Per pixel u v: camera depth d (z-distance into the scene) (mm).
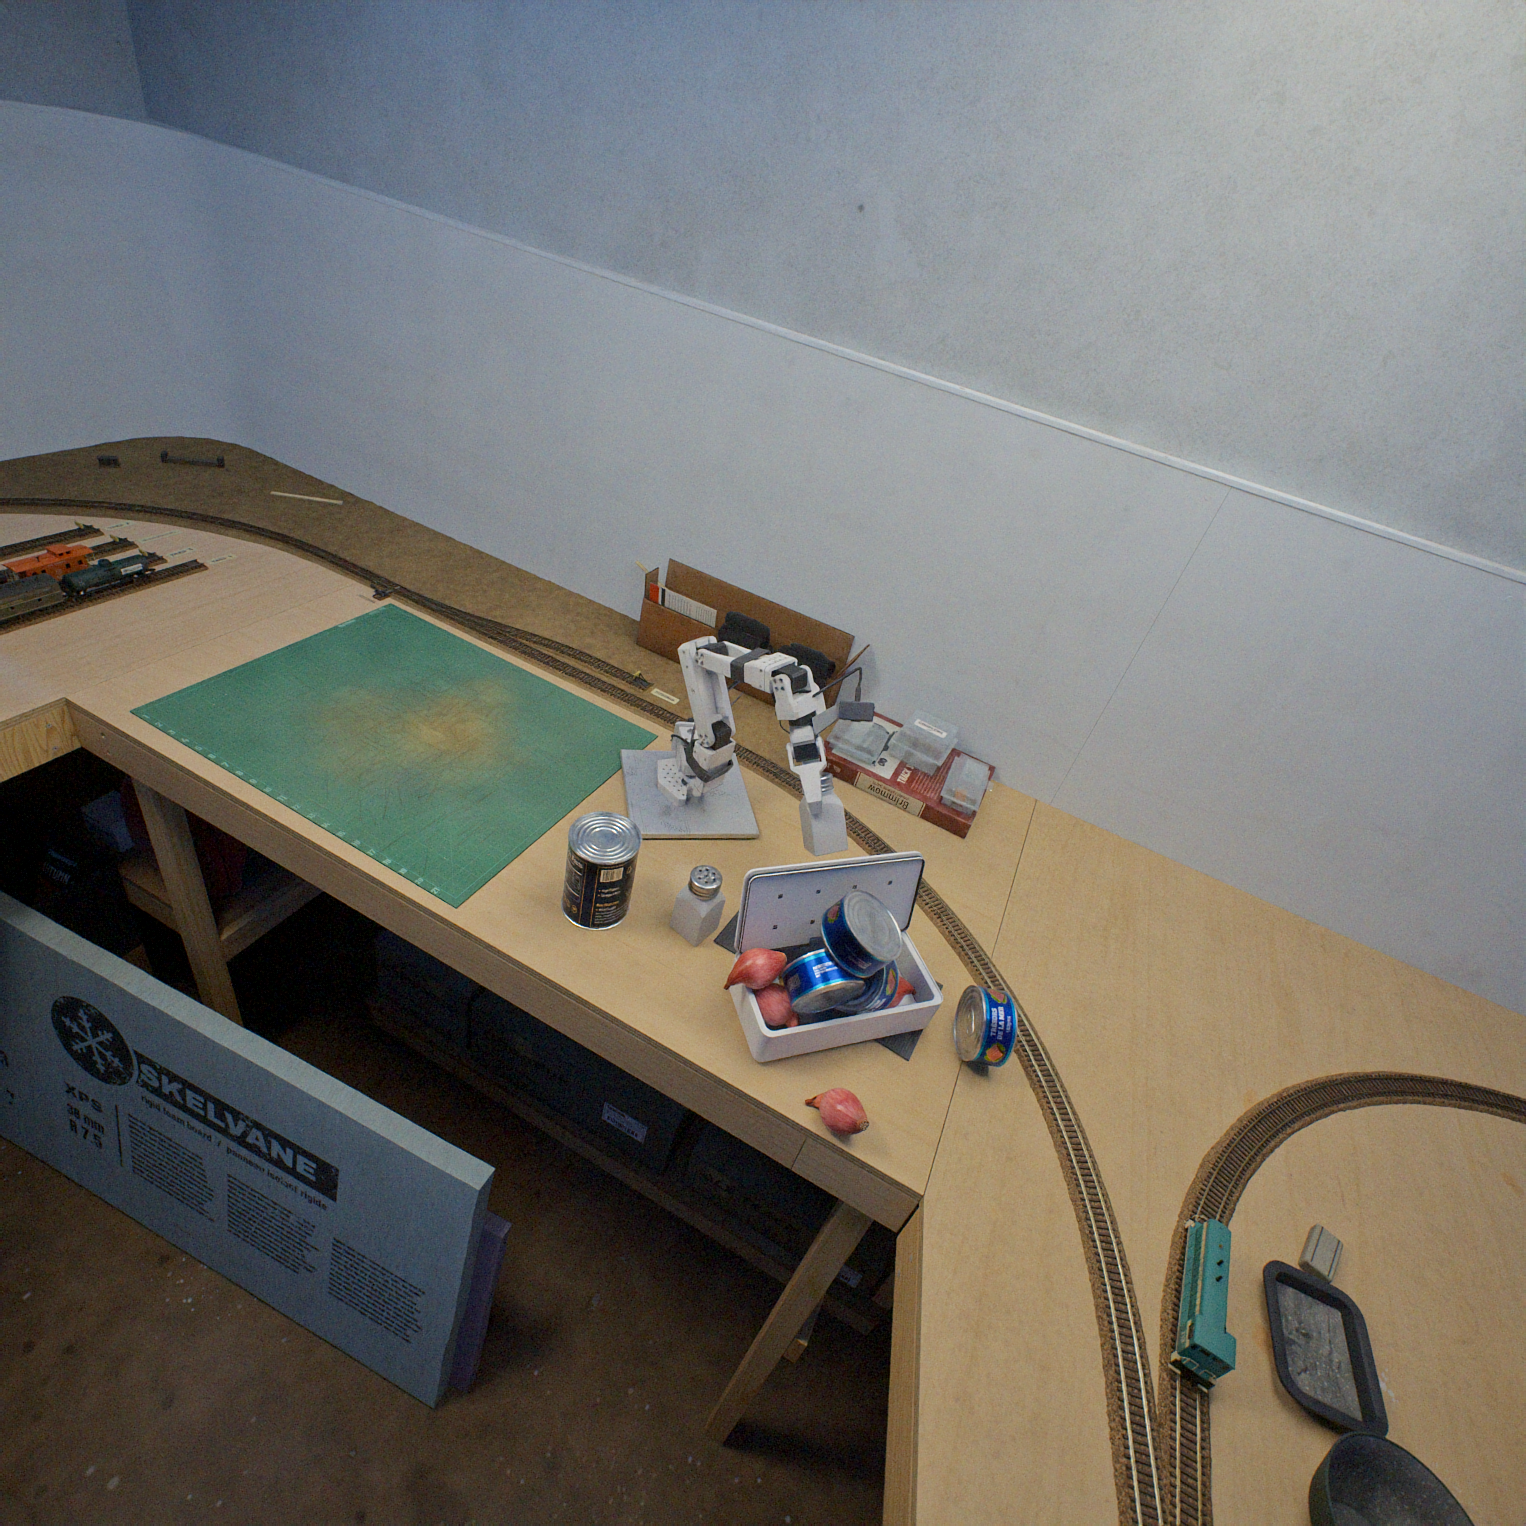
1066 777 1359
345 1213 1268
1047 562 1209
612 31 1141
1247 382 1024
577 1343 1513
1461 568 1003
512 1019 1672
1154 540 1134
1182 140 943
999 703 1347
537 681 1355
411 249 1413
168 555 1419
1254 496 1059
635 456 1418
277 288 1577
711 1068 869
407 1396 1402
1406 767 1134
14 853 1569
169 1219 1465
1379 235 911
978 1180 834
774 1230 1606
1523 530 978
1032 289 1074
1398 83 852
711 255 1226
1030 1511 631
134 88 1509
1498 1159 1000
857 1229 925
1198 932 1217
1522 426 935
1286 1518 663
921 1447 648
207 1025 1237
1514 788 1090
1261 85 895
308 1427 1344
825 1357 1580
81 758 1585
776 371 1245
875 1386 1560
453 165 1332
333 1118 1189
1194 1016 1080
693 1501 1374
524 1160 1748
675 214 1221
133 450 1699
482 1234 1235
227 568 1428
